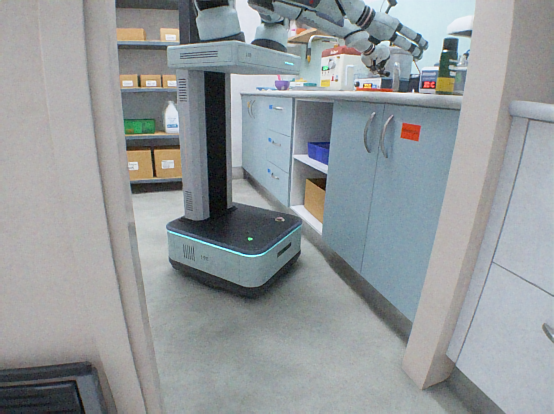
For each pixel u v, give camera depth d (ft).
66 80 1.278
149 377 1.976
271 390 3.130
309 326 4.059
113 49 1.458
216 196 5.122
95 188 1.468
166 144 9.786
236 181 10.593
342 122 4.560
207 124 4.599
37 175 1.404
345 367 3.429
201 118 4.468
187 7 3.941
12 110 1.280
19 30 1.183
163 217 7.416
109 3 1.338
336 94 4.513
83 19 1.222
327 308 4.415
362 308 4.429
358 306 4.470
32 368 1.616
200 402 2.963
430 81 3.700
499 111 2.145
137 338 1.850
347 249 4.725
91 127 1.375
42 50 1.208
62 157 1.376
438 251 2.823
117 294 1.682
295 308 4.398
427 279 2.976
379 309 4.405
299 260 5.673
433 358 2.954
